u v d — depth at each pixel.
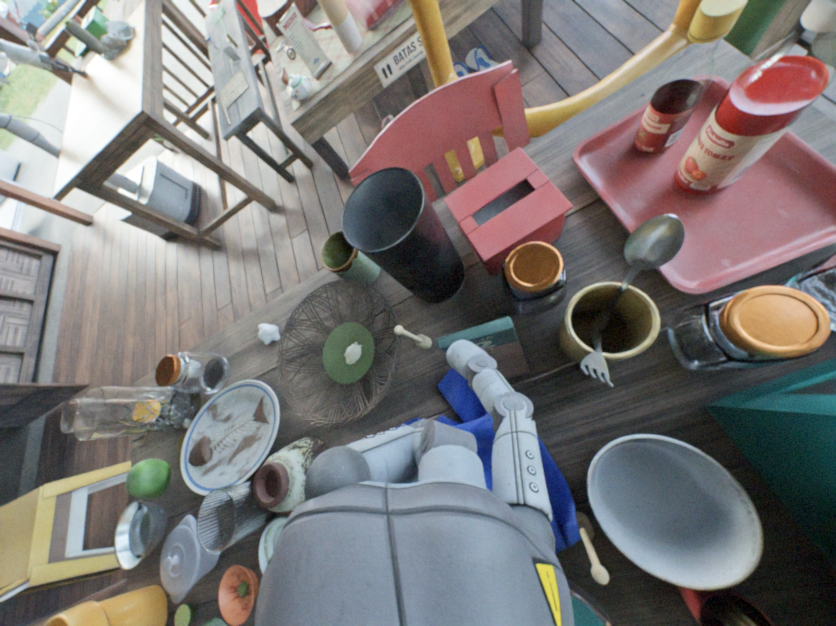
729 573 0.242
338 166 1.618
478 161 1.332
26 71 6.371
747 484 0.291
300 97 1.278
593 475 0.307
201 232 1.878
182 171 2.511
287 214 1.827
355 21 1.297
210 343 0.668
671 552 0.277
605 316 0.340
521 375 0.394
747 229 0.335
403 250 0.298
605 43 1.260
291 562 0.063
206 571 0.491
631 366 0.350
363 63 1.208
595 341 0.306
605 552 0.319
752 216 0.336
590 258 0.396
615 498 0.315
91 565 1.227
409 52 1.219
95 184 1.437
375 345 0.482
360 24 1.276
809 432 0.205
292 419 0.526
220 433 0.578
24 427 2.511
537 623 0.058
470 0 1.141
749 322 0.242
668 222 0.227
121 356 2.187
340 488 0.074
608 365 0.359
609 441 0.341
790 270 0.316
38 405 2.241
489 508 0.067
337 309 0.546
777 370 0.301
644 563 0.262
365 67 1.218
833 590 0.257
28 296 2.840
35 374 2.676
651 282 0.362
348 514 0.066
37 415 2.375
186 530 0.494
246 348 0.617
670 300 0.350
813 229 0.314
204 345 0.674
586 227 0.407
